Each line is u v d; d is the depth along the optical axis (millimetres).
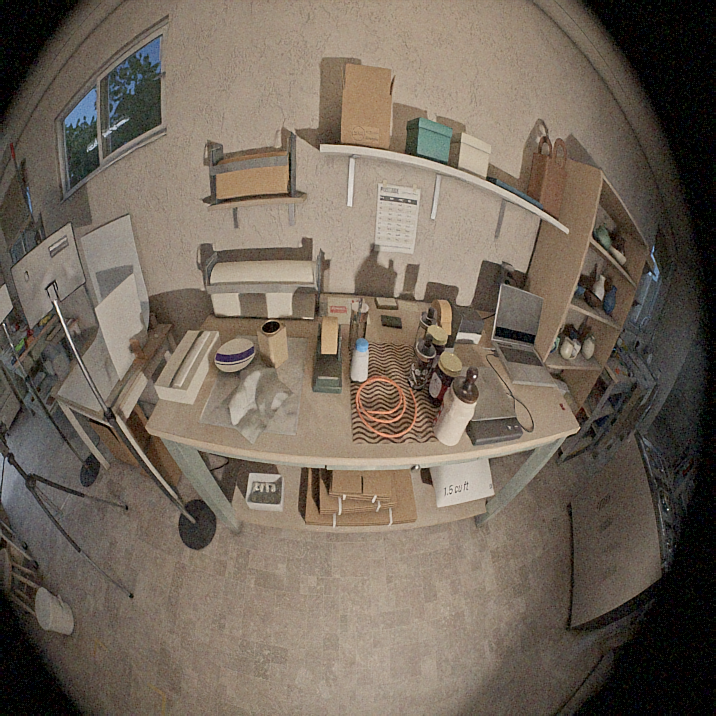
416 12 409
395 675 614
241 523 1147
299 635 775
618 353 959
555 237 713
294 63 579
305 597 919
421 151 601
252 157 694
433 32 451
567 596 573
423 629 770
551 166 514
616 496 514
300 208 917
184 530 1045
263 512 1096
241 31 467
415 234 954
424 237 961
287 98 662
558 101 424
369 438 580
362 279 1090
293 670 641
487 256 973
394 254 1016
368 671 644
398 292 1118
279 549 1088
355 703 522
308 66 589
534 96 473
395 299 1104
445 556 1039
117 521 938
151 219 882
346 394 682
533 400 665
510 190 598
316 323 927
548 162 509
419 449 558
